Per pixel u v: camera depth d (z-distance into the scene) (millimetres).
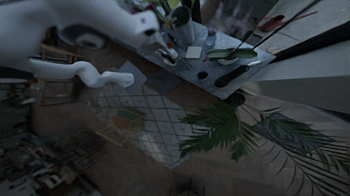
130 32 231
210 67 674
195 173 2049
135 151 2471
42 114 3574
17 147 3574
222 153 1748
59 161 1999
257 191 1719
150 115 2034
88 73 587
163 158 2222
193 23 642
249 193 1776
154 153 2272
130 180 2859
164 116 1932
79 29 194
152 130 2118
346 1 951
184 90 1679
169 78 1697
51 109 3277
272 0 889
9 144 3740
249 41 1247
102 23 191
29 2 210
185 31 510
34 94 2016
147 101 1970
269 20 1044
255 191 1731
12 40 222
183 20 533
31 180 3253
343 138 1201
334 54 322
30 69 343
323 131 1243
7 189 2918
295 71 413
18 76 310
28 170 3182
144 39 262
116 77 764
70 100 2806
